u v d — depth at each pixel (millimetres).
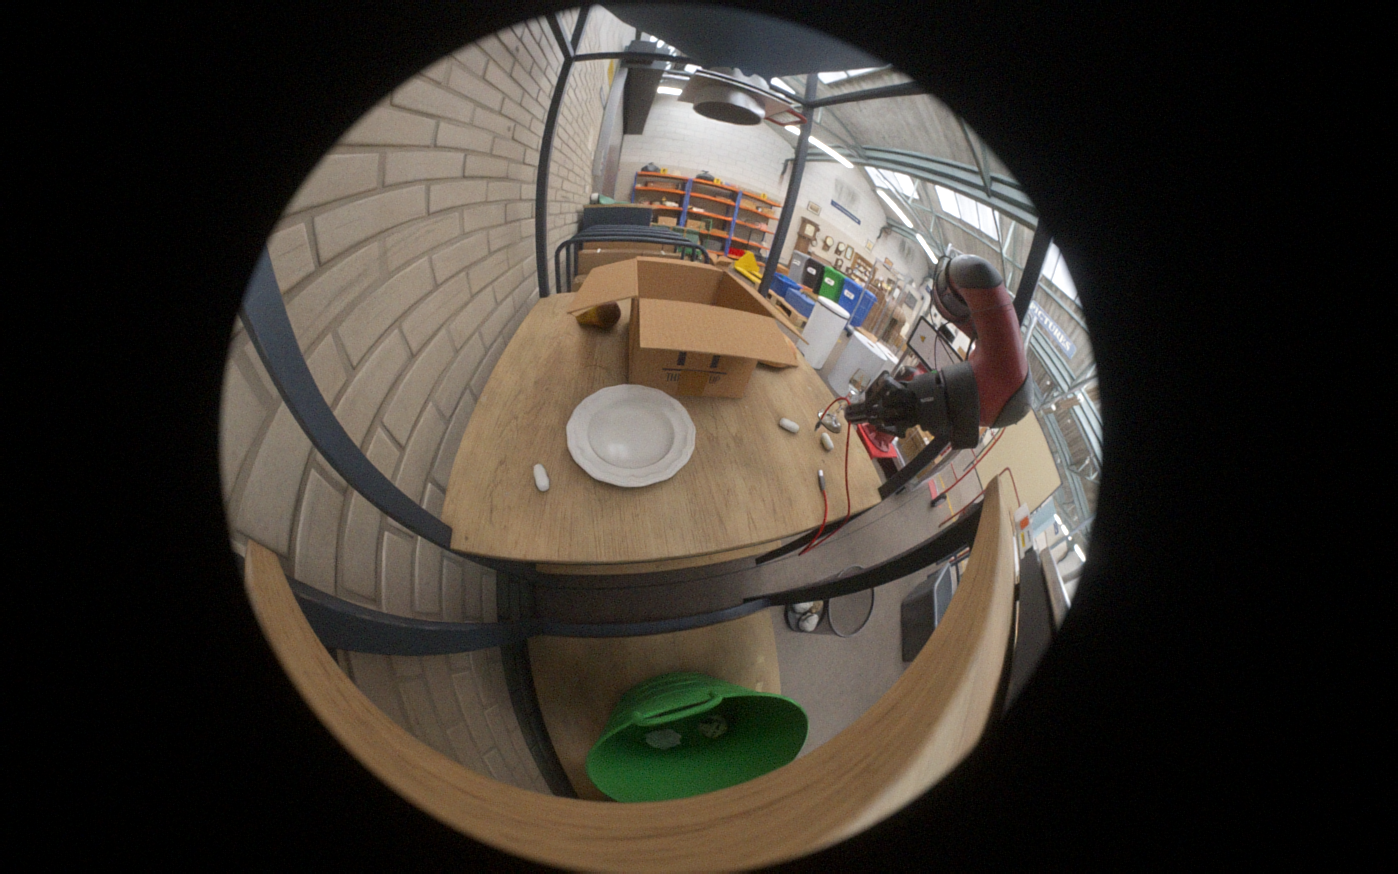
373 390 134
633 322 308
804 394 489
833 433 427
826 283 2976
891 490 316
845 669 473
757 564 814
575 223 1085
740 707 315
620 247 1163
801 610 655
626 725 161
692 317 273
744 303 393
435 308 235
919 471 250
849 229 3652
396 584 127
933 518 990
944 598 387
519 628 343
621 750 185
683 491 315
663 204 3689
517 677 322
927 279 3738
